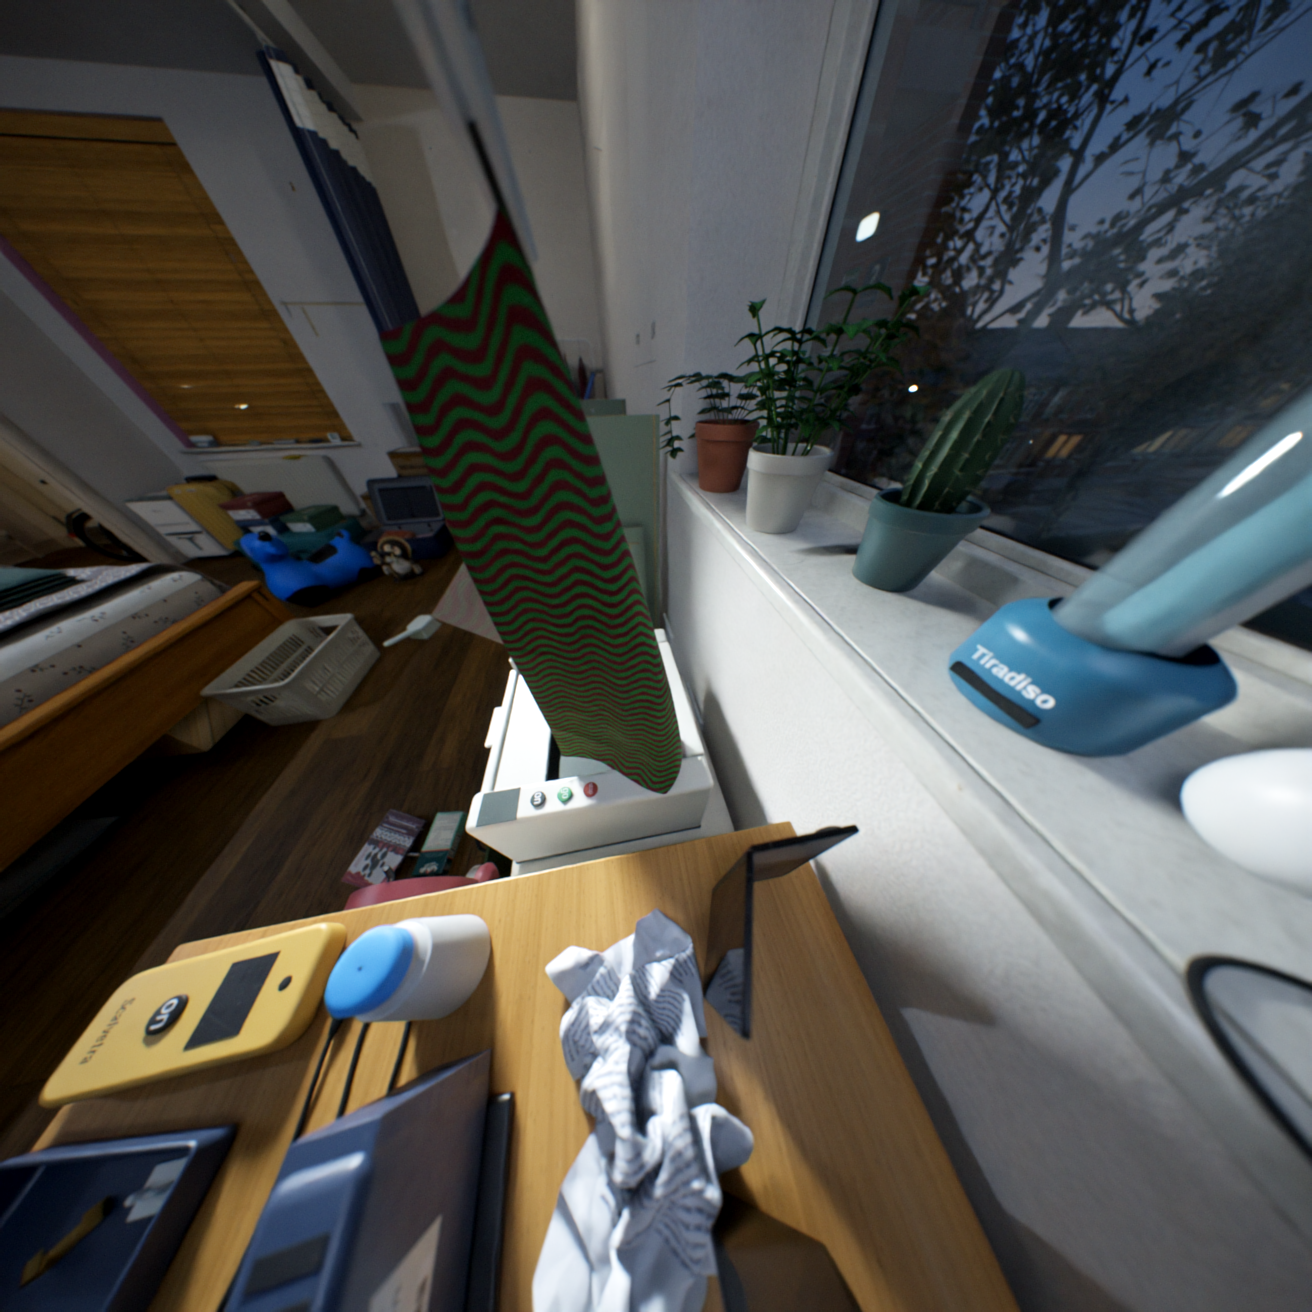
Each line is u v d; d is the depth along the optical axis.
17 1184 0.179
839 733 0.263
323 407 2.538
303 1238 0.107
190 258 1.960
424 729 1.276
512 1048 0.218
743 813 0.537
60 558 2.645
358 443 2.651
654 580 0.980
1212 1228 0.107
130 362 2.219
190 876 0.905
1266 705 0.161
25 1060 0.661
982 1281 0.159
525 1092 0.204
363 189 1.707
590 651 0.271
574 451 0.172
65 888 0.889
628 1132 0.153
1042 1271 0.162
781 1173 0.182
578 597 0.231
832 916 0.268
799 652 0.306
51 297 1.963
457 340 0.139
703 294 0.482
